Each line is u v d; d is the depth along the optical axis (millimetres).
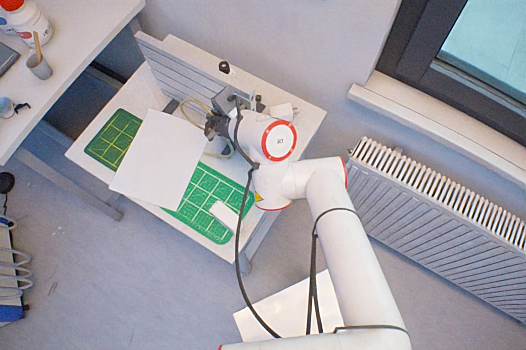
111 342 1587
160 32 1352
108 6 1137
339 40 876
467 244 1094
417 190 1021
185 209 971
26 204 1853
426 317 1572
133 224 1790
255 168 662
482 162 894
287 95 1097
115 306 1647
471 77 834
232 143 1034
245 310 970
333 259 523
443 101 943
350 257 505
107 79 1908
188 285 1670
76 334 1602
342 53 909
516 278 1085
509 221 989
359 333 408
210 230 947
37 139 1998
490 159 879
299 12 871
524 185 860
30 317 1633
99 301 1657
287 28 944
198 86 917
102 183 1880
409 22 797
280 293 982
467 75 836
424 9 724
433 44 786
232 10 1007
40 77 1021
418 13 762
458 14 717
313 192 646
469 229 1017
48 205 1846
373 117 1061
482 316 1555
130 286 1678
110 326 1614
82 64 1060
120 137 1063
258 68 1184
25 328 1614
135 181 1007
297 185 682
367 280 470
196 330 1596
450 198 1082
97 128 1080
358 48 863
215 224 952
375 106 957
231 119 728
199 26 1170
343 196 617
